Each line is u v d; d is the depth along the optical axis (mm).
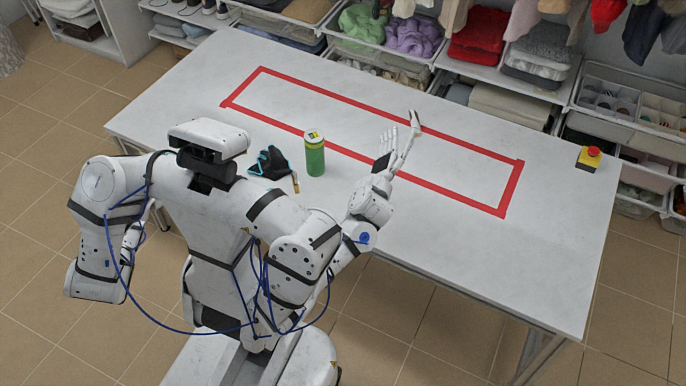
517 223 1645
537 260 1559
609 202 1707
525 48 2168
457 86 2581
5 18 3459
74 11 3056
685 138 2200
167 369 2027
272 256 950
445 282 1526
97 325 2138
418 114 1964
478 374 2036
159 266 2322
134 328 2133
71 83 3121
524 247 1588
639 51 1804
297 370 1660
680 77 2292
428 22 2519
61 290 2237
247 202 958
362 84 2072
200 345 1707
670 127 2258
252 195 965
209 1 2887
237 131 956
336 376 1753
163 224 2389
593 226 1643
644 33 1736
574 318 1439
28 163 2703
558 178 1770
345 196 1704
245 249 1132
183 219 1038
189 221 1033
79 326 2134
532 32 2217
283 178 1749
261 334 1276
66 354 2057
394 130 1410
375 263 2352
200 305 1284
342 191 1717
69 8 3020
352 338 2123
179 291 2245
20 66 3213
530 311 1451
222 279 1144
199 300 1267
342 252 1244
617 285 2300
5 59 3118
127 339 2102
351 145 1853
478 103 2436
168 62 3267
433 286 2282
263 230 954
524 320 1494
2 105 2986
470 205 1688
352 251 1250
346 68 2136
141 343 2092
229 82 2066
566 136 2534
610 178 1774
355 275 2311
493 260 1556
